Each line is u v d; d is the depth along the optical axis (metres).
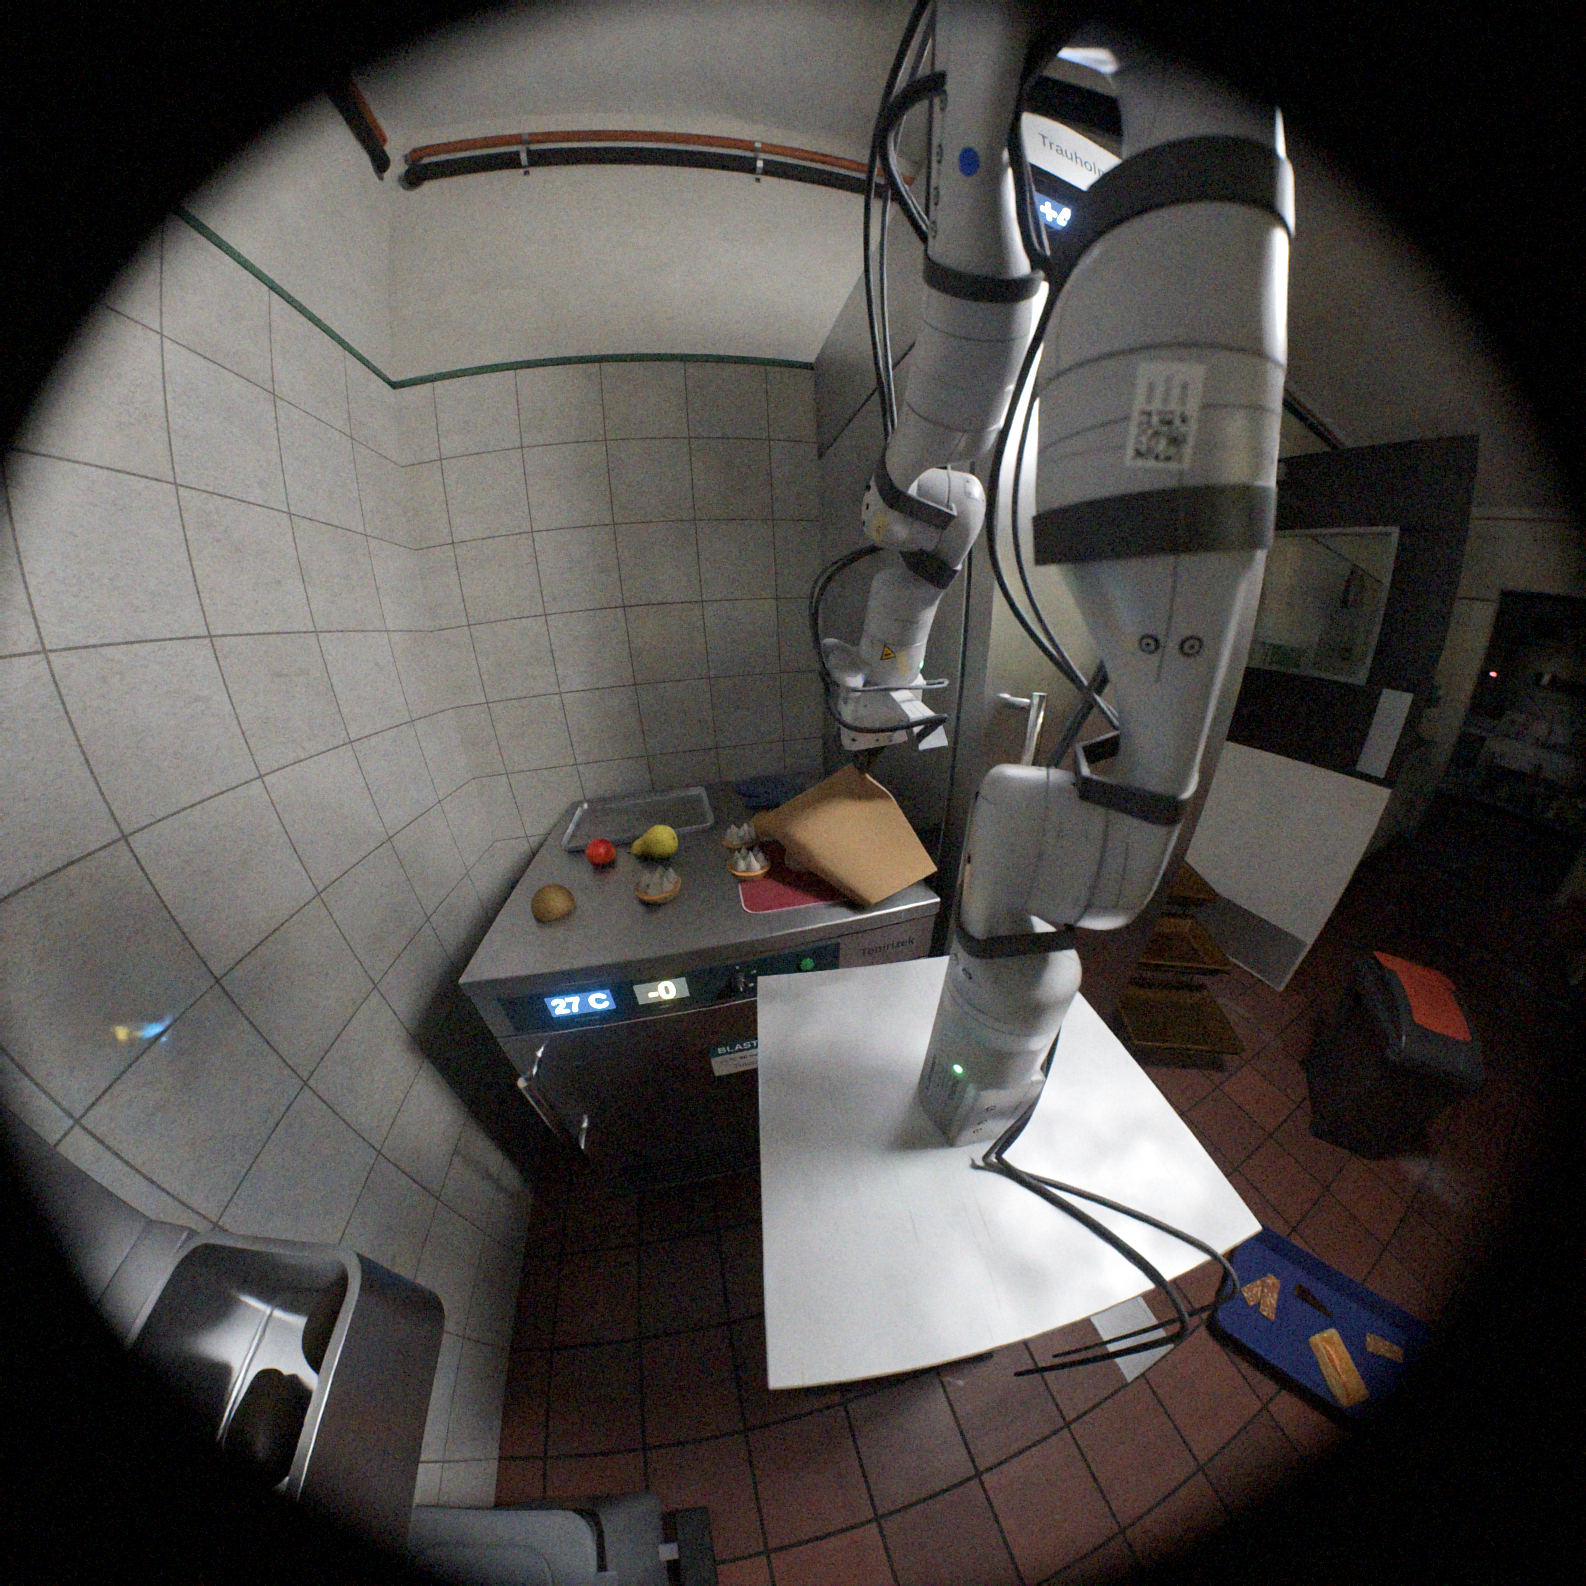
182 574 0.277
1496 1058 0.588
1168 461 0.093
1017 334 0.158
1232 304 0.062
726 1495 0.342
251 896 0.370
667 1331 0.599
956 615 0.519
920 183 0.321
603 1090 0.614
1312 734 1.031
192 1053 0.252
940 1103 0.303
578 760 1.059
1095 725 0.561
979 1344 0.170
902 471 0.255
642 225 0.587
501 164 0.432
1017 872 0.199
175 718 0.285
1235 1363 0.369
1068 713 0.538
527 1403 0.441
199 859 0.307
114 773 0.217
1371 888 1.592
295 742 0.465
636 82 0.373
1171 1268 0.180
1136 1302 0.538
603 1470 0.360
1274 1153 0.712
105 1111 0.150
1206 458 0.088
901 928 0.618
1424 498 0.551
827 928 0.575
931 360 0.184
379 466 0.613
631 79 0.364
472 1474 0.284
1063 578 0.157
